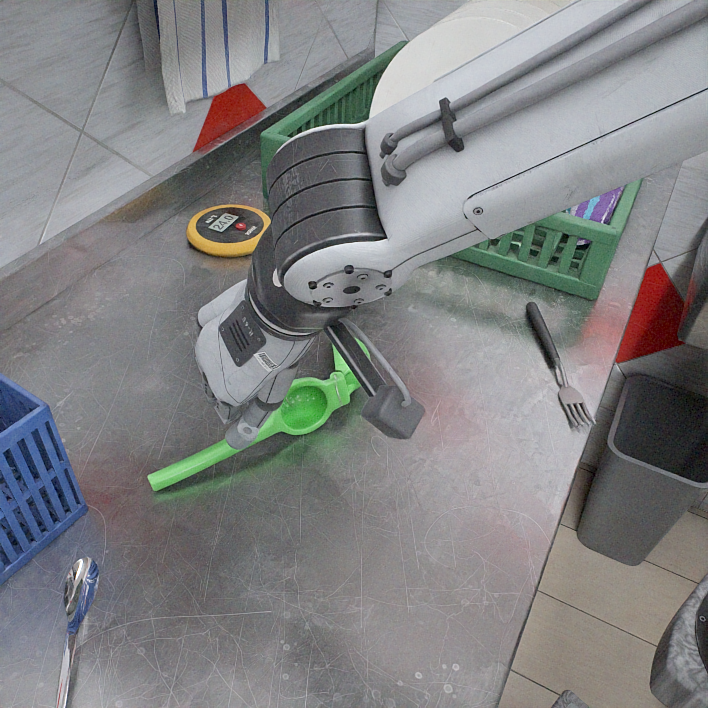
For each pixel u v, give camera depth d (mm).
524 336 782
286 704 469
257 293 390
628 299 846
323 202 313
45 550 548
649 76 244
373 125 319
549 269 845
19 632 497
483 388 714
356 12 1255
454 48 910
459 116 277
